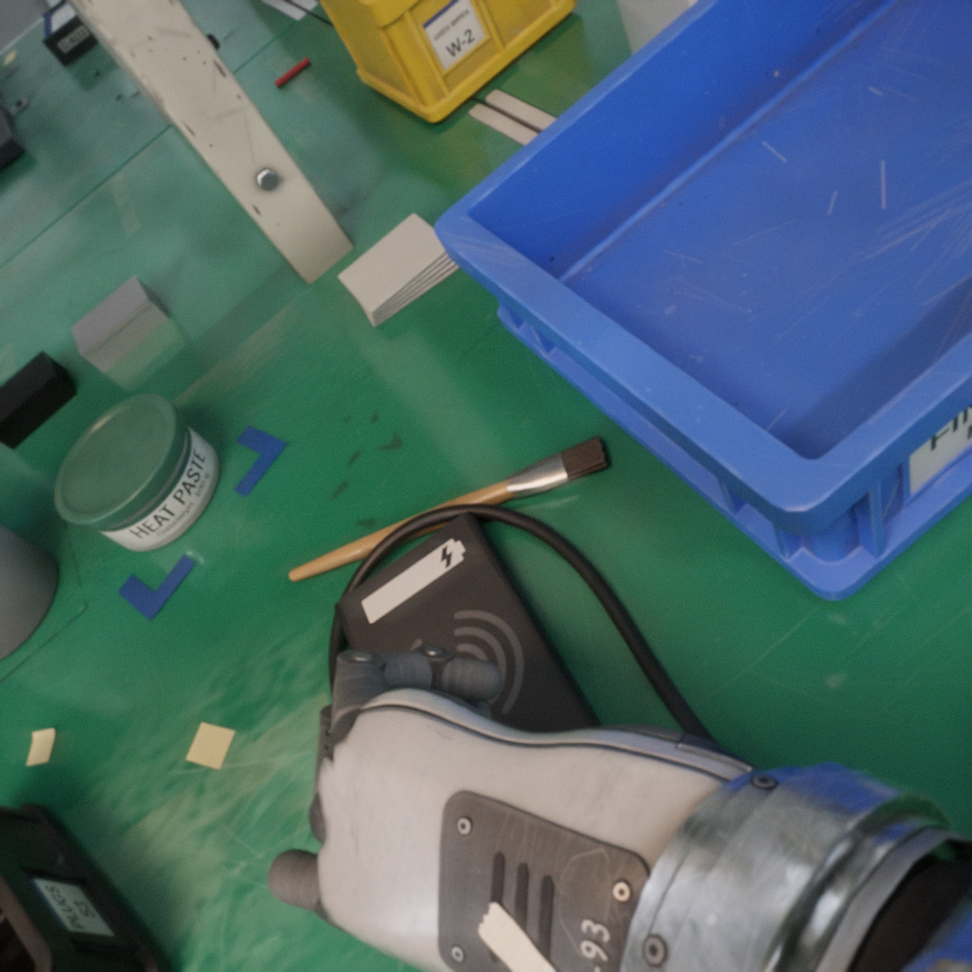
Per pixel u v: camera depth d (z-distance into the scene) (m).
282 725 0.347
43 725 0.411
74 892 0.319
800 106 0.398
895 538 0.265
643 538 0.320
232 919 0.310
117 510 0.408
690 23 0.358
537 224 0.380
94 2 0.379
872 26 0.405
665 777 0.136
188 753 0.361
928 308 0.310
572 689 0.281
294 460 0.434
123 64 0.716
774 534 0.283
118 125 0.822
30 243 0.762
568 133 0.359
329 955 0.287
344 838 0.164
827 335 0.323
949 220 0.326
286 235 0.491
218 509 0.440
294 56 0.723
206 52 0.414
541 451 0.365
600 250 0.405
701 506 0.316
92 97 0.905
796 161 0.379
